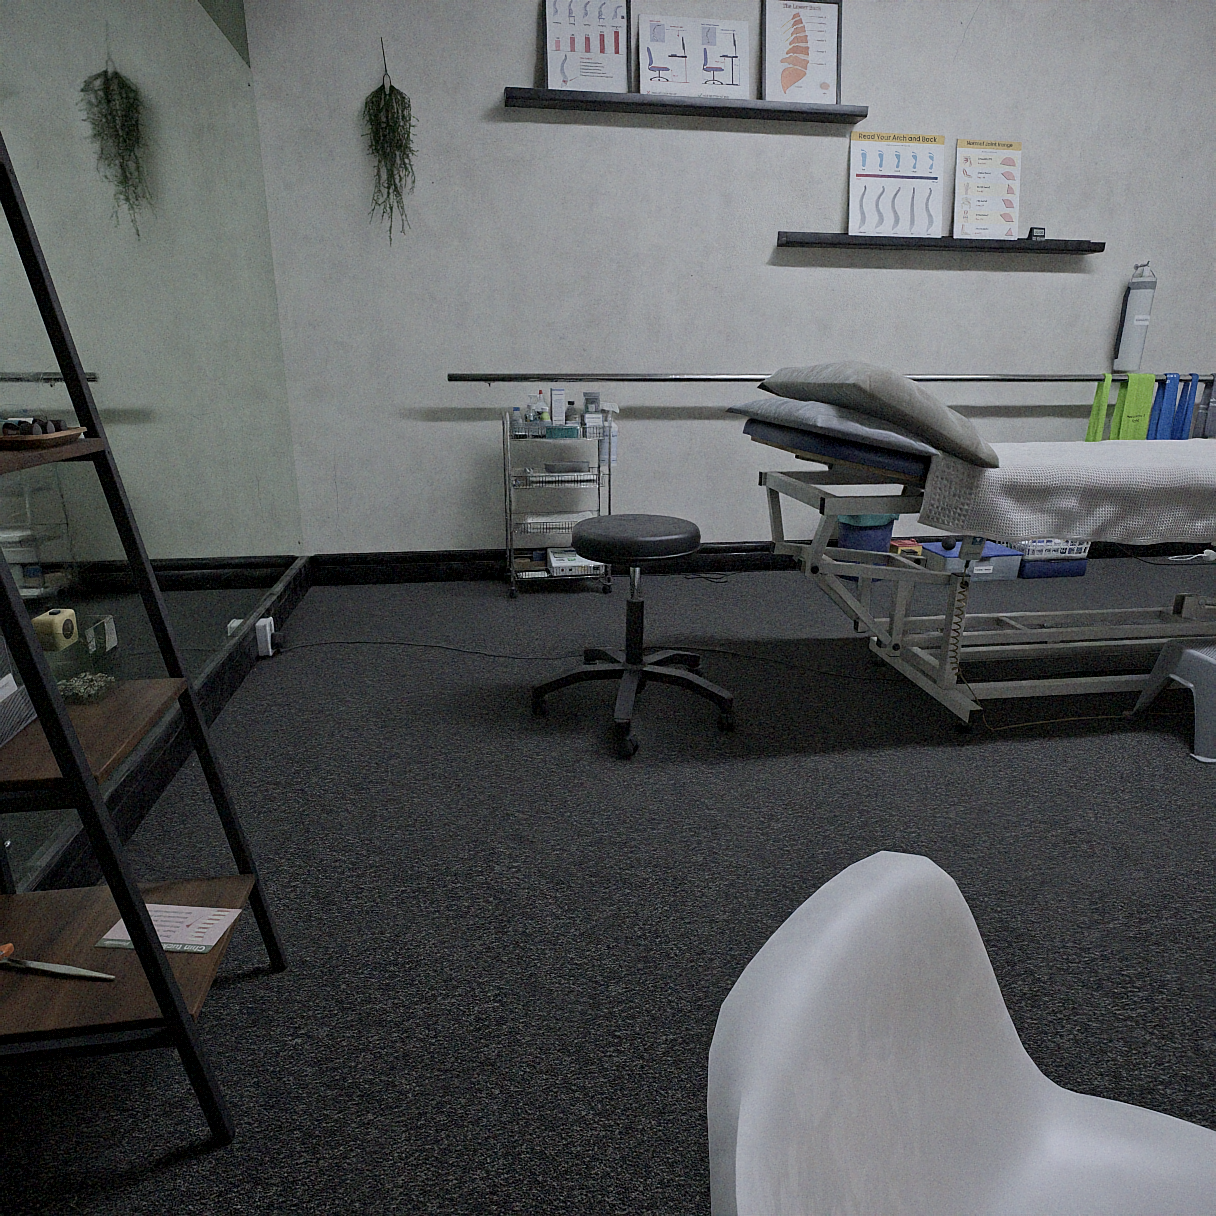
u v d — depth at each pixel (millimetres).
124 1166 1004
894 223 3461
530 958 1356
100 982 1041
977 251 3593
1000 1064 601
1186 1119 1073
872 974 495
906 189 3449
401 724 2224
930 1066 550
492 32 3086
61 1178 989
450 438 3498
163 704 1074
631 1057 1164
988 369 3778
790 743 2123
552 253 3345
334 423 3408
